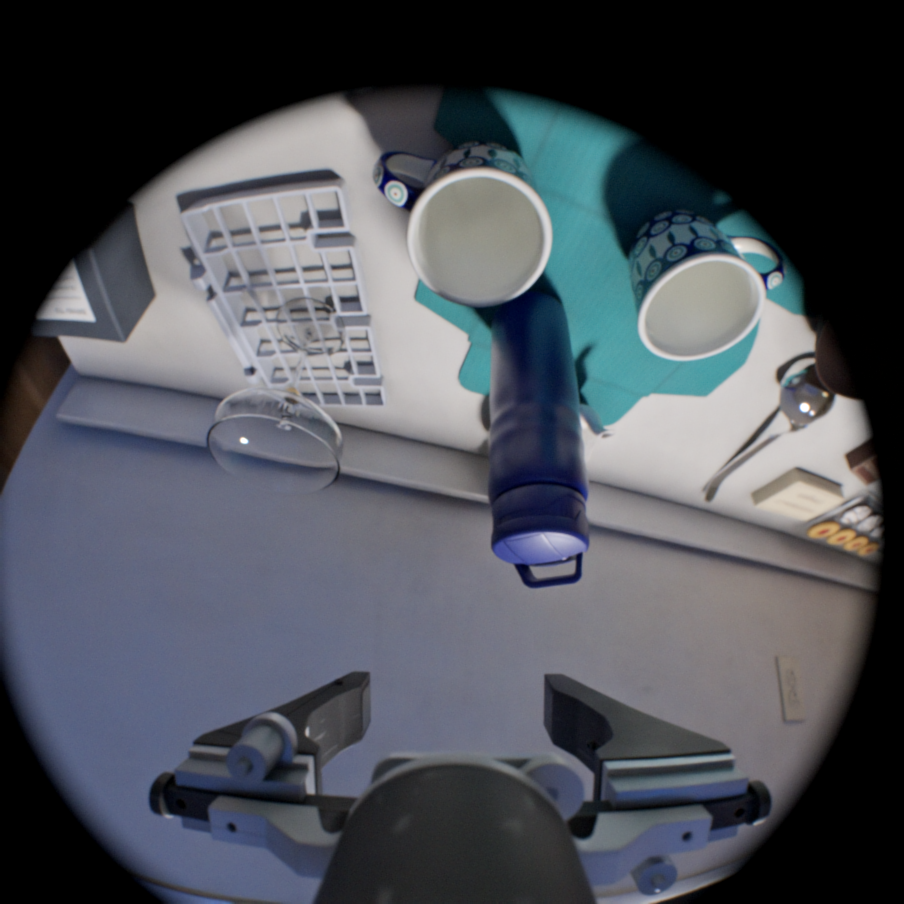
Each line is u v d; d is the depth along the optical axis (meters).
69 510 0.430
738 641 0.608
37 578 0.392
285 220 0.287
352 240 0.307
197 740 0.117
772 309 0.316
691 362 0.388
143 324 0.397
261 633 0.439
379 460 0.532
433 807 0.068
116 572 0.421
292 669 0.433
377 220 0.297
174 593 0.430
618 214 0.270
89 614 0.397
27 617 0.374
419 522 0.543
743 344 0.356
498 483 0.273
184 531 0.459
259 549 0.475
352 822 0.077
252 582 0.458
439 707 0.457
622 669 0.535
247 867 0.347
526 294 0.332
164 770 0.362
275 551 0.479
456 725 0.454
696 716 0.536
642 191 0.250
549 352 0.300
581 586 0.570
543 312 0.320
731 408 0.441
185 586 0.436
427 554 0.528
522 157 0.242
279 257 0.329
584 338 0.381
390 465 0.534
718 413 0.452
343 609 0.473
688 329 0.287
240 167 0.255
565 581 0.274
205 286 0.323
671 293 0.302
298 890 0.350
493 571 0.543
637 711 0.139
